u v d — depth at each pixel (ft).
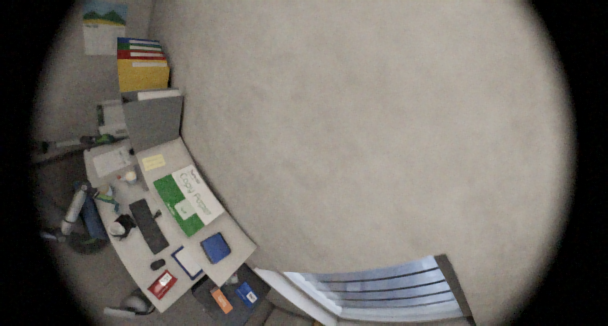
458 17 0.349
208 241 1.487
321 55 0.777
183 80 1.657
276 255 1.902
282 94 0.990
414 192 0.766
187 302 2.684
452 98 0.519
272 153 1.216
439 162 0.645
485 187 0.513
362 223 1.020
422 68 0.552
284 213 1.415
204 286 2.058
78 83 1.312
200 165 2.112
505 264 0.429
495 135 0.430
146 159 1.566
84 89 1.551
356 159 0.894
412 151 0.712
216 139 1.593
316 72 0.829
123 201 1.997
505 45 0.260
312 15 0.700
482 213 0.542
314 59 0.805
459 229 0.647
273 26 0.835
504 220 0.448
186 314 2.391
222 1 0.935
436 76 0.529
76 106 1.531
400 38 0.548
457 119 0.535
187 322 2.224
